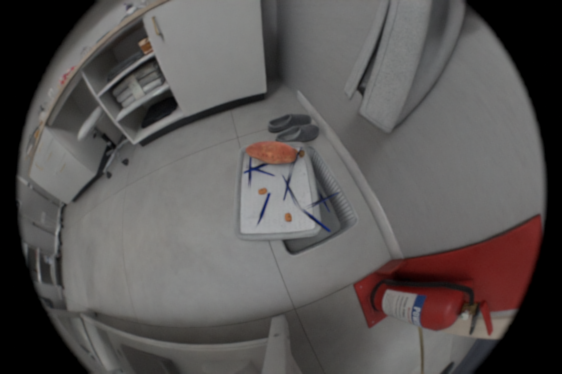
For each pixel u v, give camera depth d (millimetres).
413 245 411
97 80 248
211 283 514
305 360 361
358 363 320
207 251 572
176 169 749
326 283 519
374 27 148
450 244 245
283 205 506
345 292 498
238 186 525
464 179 188
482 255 112
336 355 362
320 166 629
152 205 654
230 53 562
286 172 559
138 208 644
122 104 510
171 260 542
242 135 839
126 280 456
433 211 311
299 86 893
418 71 184
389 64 167
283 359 179
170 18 239
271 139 821
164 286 484
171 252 558
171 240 582
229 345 278
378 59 178
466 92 104
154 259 534
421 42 92
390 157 447
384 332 384
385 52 156
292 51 743
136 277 477
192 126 901
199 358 220
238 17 385
